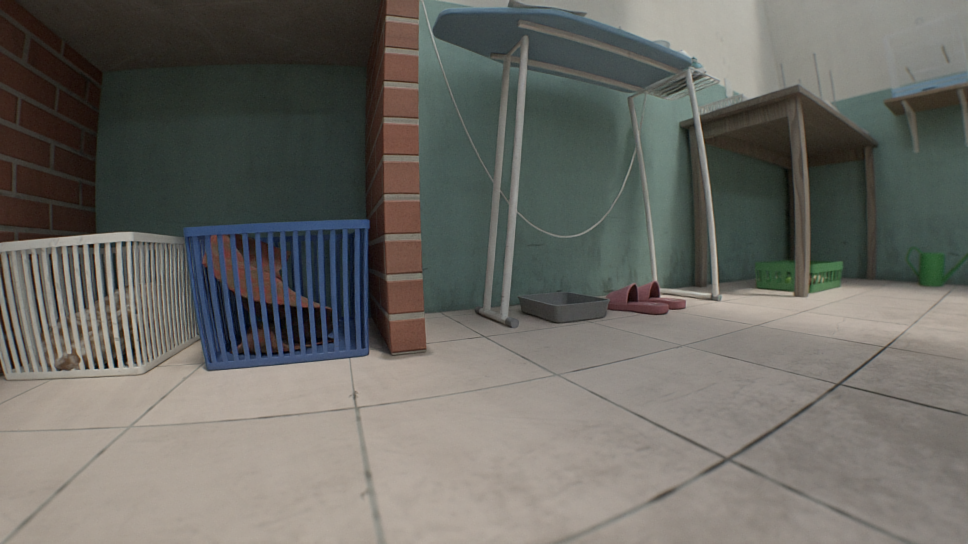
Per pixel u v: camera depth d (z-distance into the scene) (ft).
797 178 3.695
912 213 4.479
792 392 1.316
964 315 2.099
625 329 2.781
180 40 2.363
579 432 1.228
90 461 0.846
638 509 0.792
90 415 1.154
